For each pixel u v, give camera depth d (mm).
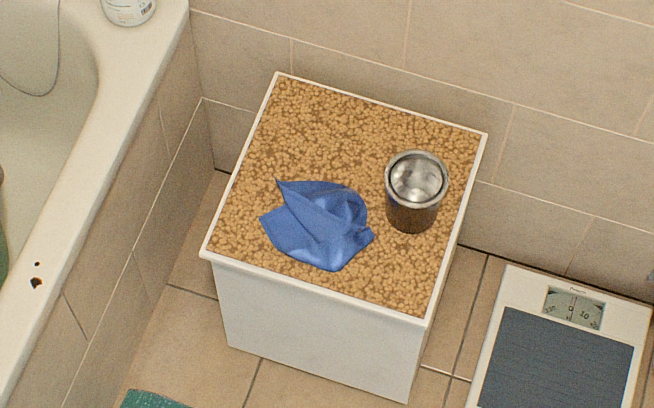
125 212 1724
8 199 1976
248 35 1748
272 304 1747
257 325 1855
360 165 1663
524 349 1979
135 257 1847
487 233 2057
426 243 1610
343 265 1581
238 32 1749
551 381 1953
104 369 1861
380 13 1589
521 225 1989
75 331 1661
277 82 1723
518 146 1771
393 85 1736
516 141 1760
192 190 2068
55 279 1483
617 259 1982
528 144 1756
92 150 1566
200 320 2054
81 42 1693
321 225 1600
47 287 1476
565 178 1807
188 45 1784
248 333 1905
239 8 1692
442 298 2083
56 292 1496
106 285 1739
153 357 2022
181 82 1806
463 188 1650
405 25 1595
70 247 1503
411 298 1572
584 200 1846
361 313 1658
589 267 2042
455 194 1645
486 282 2098
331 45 1697
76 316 1648
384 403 1993
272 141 1678
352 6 1596
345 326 1726
